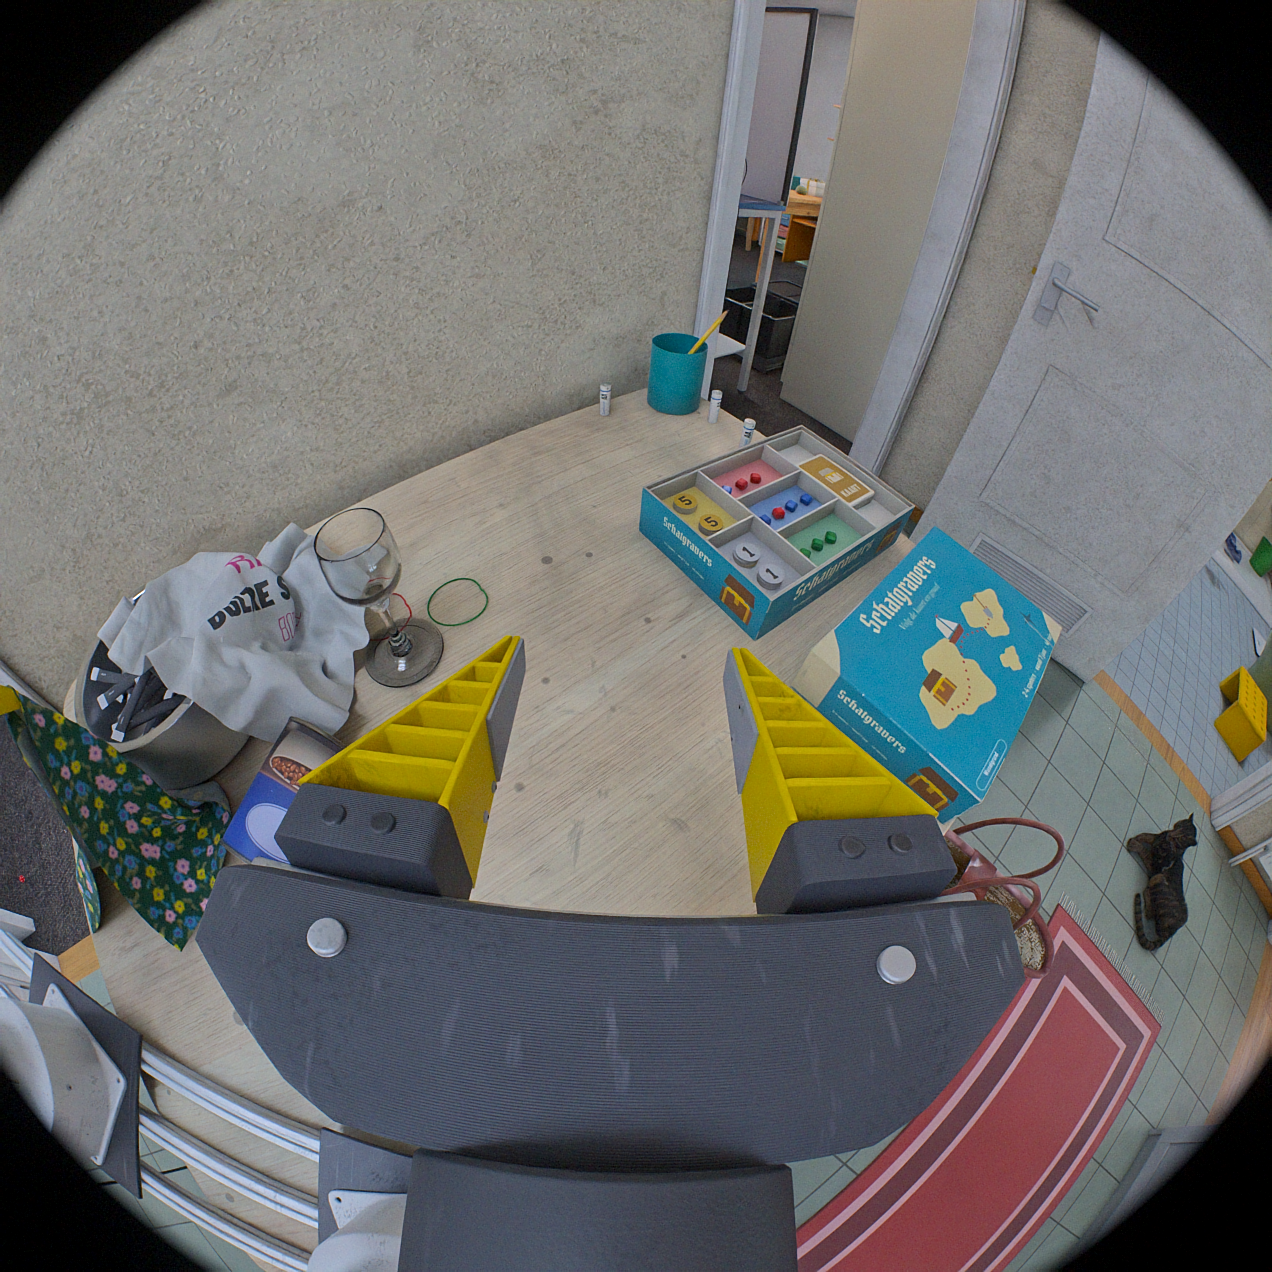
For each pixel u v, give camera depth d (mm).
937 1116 687
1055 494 1145
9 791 859
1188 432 751
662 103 434
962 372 1344
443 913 62
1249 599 1872
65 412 270
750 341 2025
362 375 500
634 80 392
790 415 2170
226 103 189
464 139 363
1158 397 770
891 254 1448
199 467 427
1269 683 1239
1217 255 424
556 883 355
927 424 1553
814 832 79
